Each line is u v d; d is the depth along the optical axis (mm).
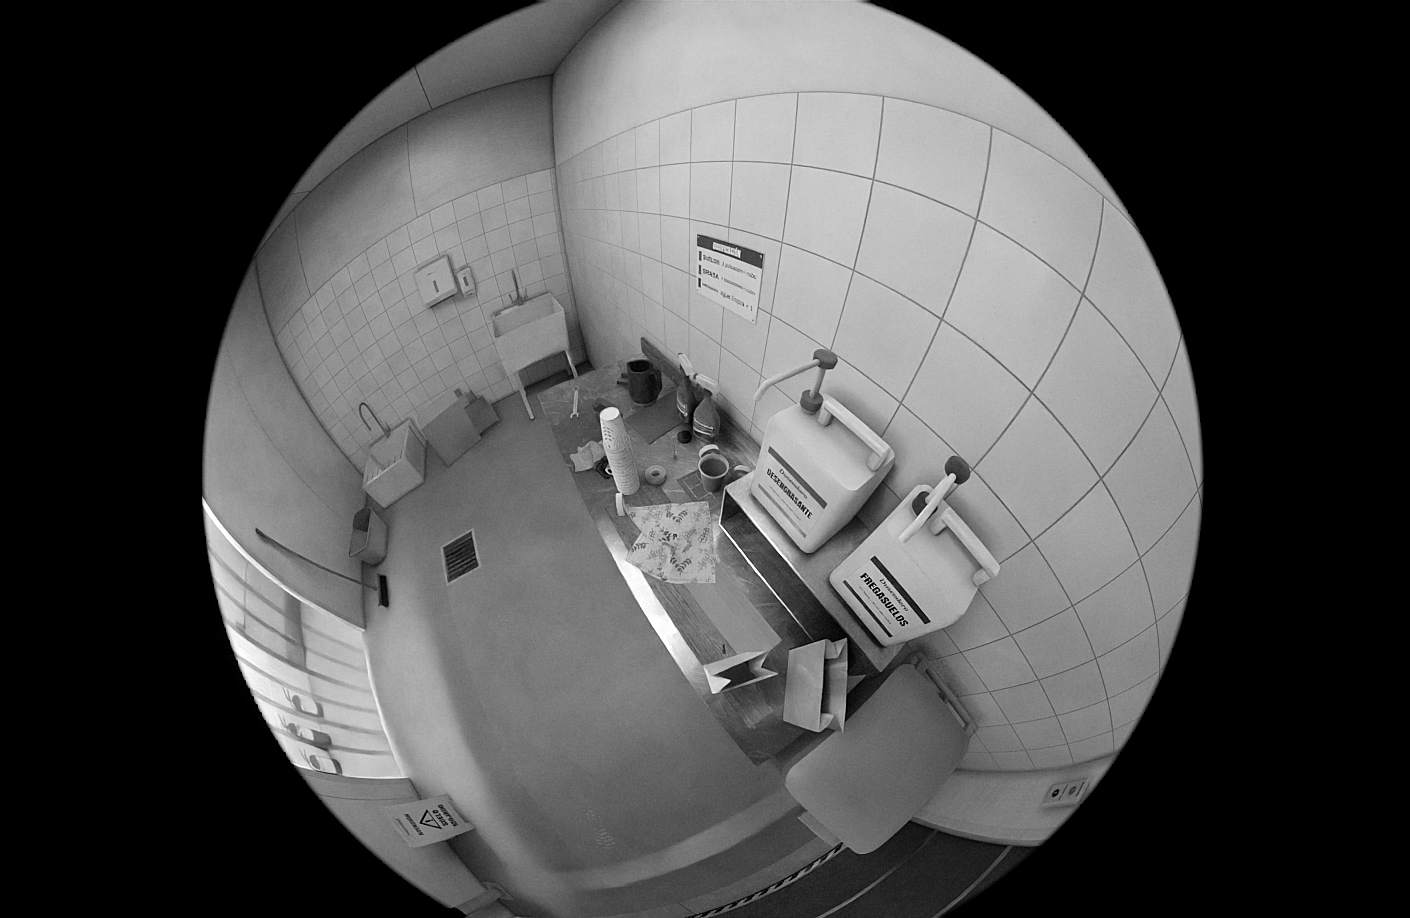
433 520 1837
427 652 1259
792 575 887
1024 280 212
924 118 146
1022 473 348
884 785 429
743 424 1107
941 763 426
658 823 870
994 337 310
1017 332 268
